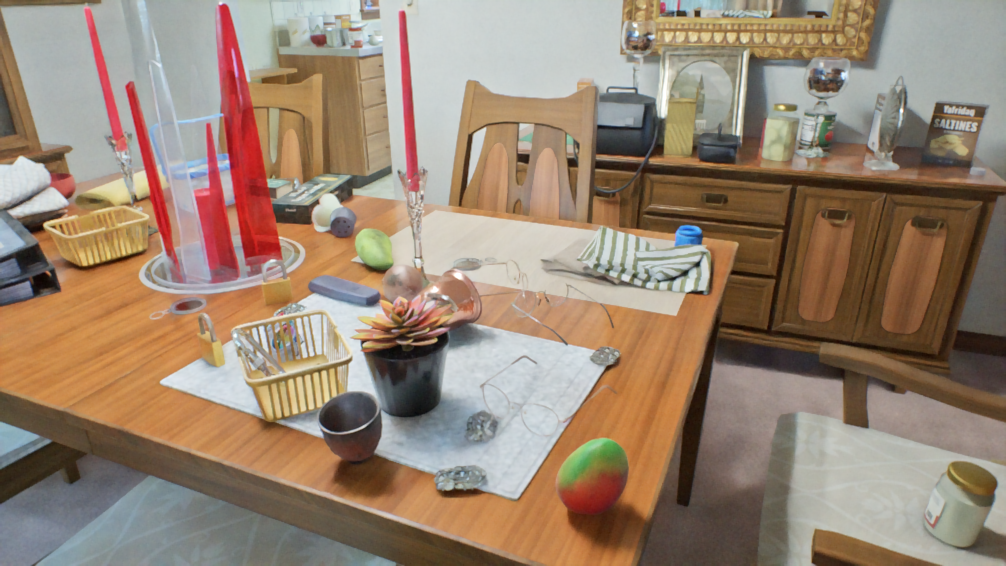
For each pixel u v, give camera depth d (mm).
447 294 1071
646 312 1195
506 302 1237
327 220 1593
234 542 1033
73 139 3207
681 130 2204
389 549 794
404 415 899
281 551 1018
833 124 2294
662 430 878
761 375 2376
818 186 2083
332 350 985
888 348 2197
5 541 1690
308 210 1632
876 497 1108
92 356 1069
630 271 1282
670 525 1721
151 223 1673
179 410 929
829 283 2170
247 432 882
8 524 1744
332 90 4383
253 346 945
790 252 2172
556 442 857
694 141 2362
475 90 1767
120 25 3351
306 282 1329
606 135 2224
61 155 2741
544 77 2715
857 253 2105
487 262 1416
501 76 2778
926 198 1971
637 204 2296
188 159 3580
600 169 2304
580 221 1694
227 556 1005
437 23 2789
